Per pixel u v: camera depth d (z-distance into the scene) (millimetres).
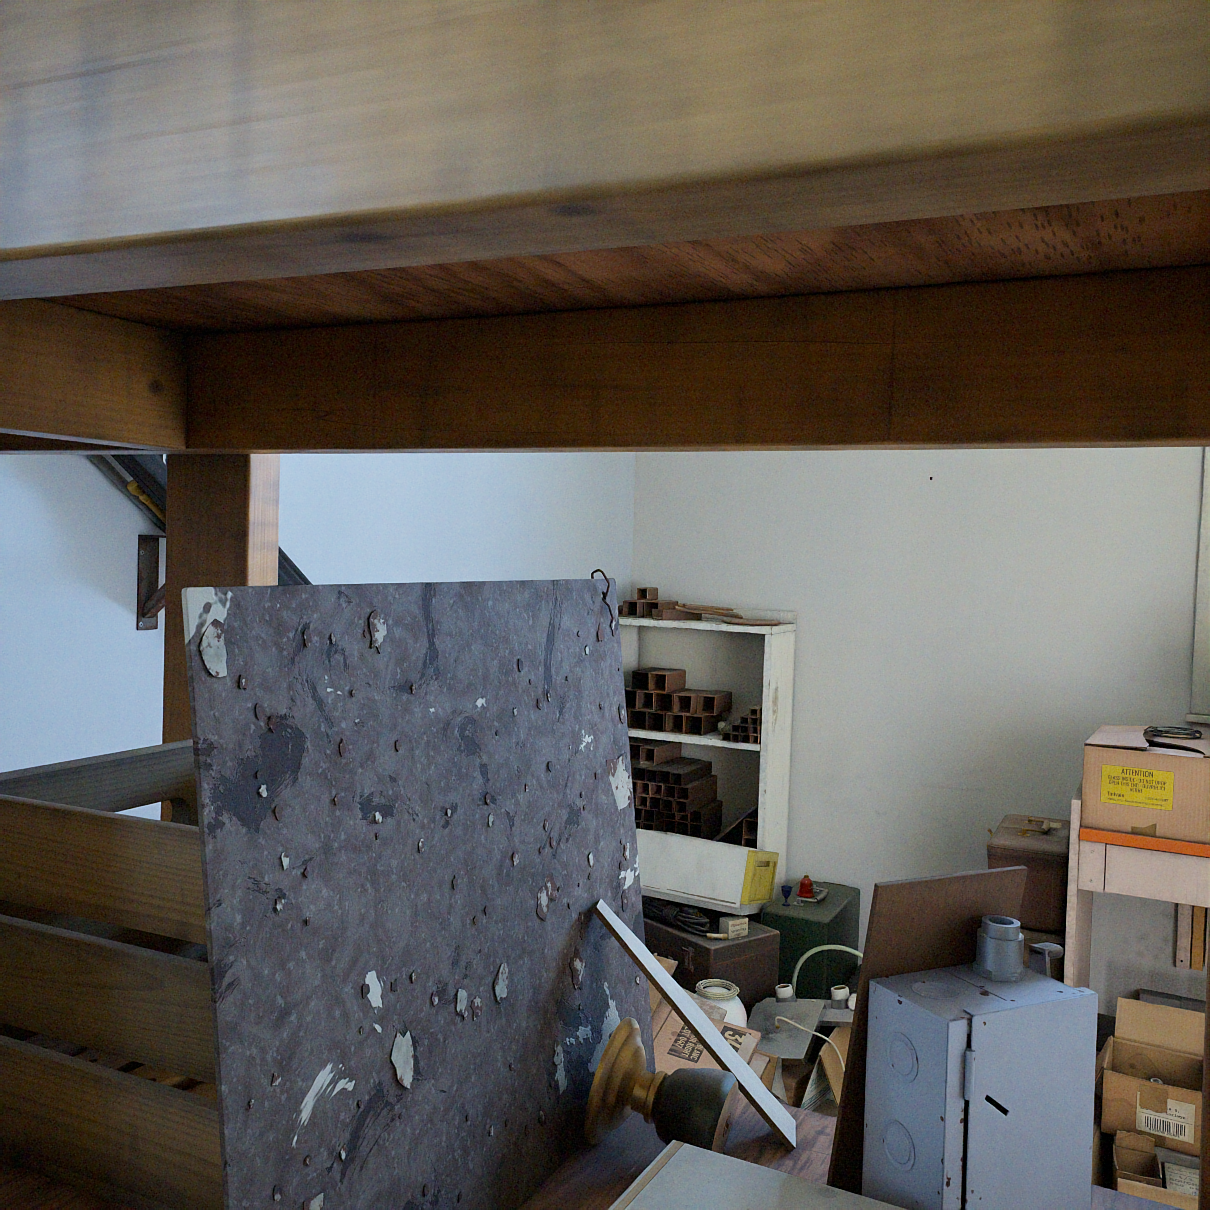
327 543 2401
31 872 641
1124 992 3132
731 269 641
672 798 3363
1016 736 3234
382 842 544
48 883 636
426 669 586
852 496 3417
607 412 752
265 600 488
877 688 3399
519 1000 640
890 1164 568
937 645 3321
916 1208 552
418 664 581
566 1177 656
